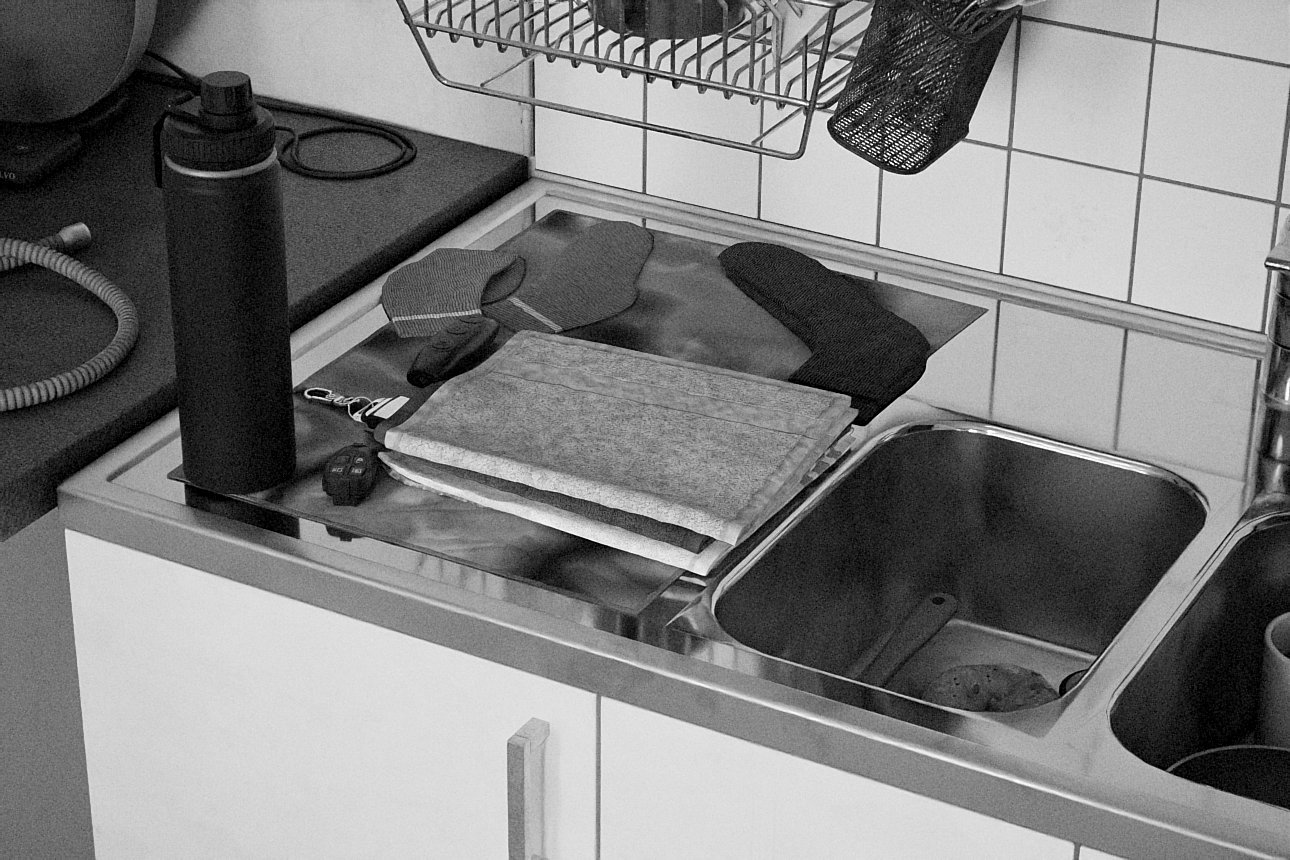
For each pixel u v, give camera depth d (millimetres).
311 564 1792
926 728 1636
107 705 1943
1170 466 1920
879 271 2188
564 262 2187
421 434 1873
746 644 1822
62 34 2268
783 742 1663
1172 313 2106
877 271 2188
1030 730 1641
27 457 1879
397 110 2386
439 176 2297
